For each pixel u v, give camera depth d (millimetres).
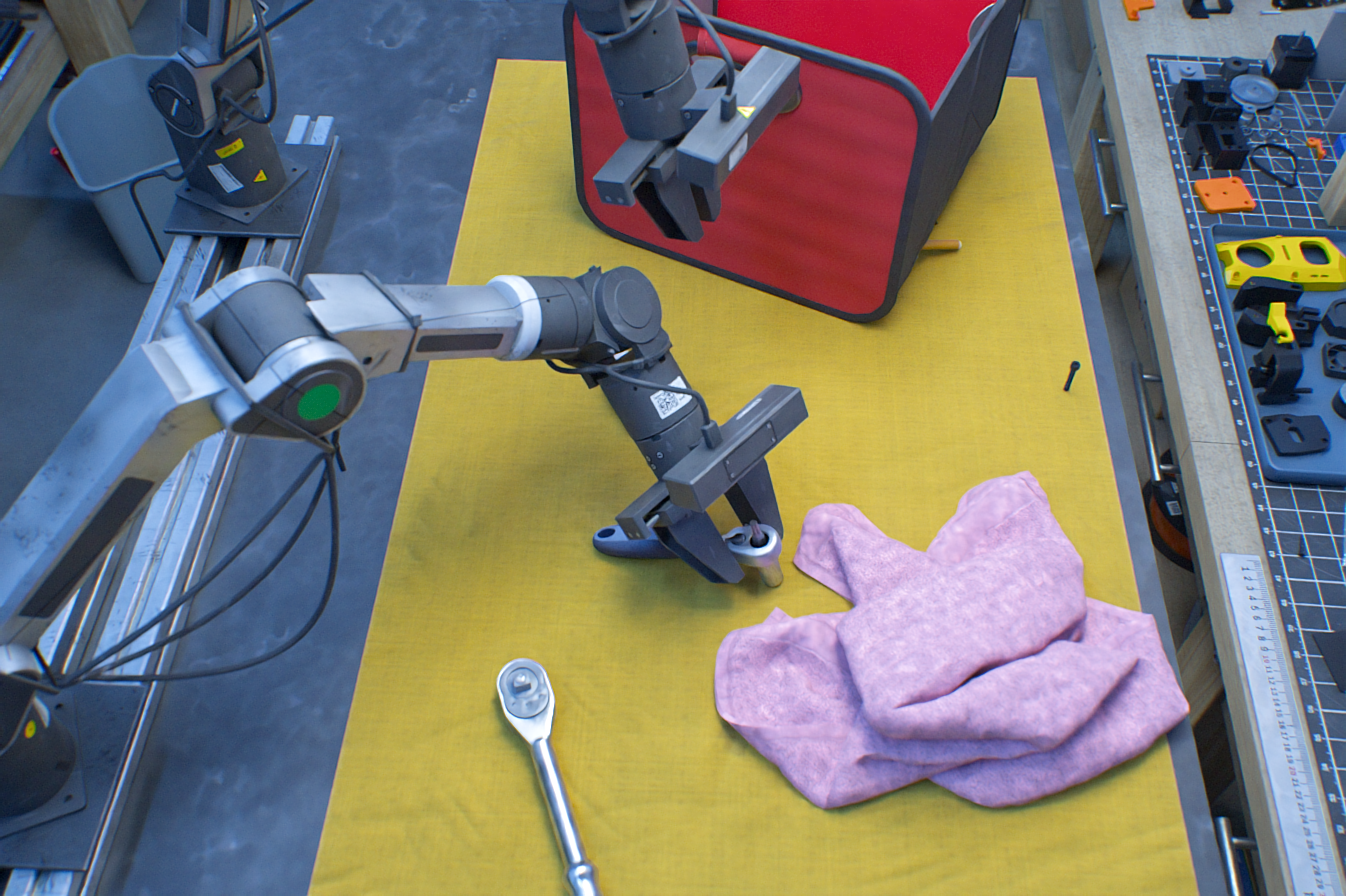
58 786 826
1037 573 923
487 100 1350
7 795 796
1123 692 903
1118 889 843
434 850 855
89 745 852
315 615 817
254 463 1054
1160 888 843
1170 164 1465
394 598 975
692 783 885
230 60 1056
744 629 934
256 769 890
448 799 877
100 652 901
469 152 1298
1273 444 1204
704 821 869
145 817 869
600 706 920
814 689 925
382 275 1189
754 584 984
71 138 2337
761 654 924
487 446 1065
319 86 1362
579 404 1094
